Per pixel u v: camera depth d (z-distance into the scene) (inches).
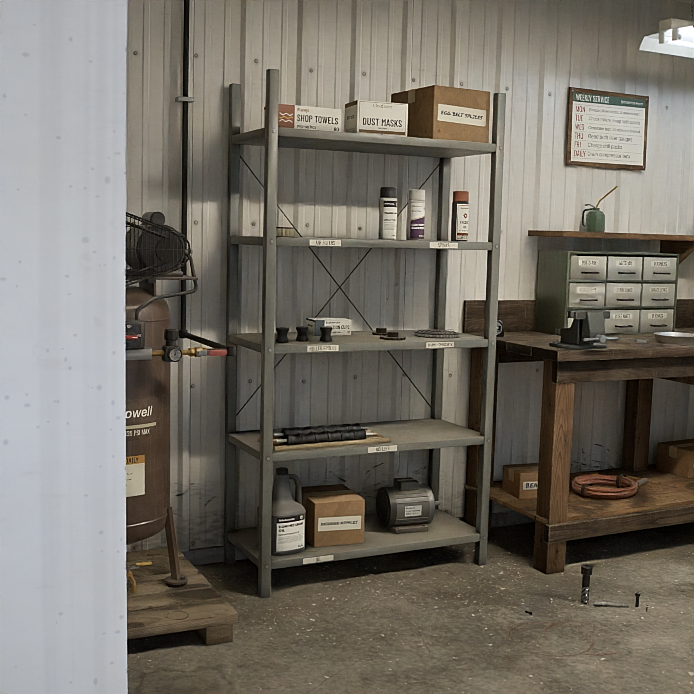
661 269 170.45
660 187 180.35
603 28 171.57
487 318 147.76
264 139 134.82
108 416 38.39
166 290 142.60
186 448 146.04
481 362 162.71
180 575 130.15
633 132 175.72
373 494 161.86
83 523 38.43
